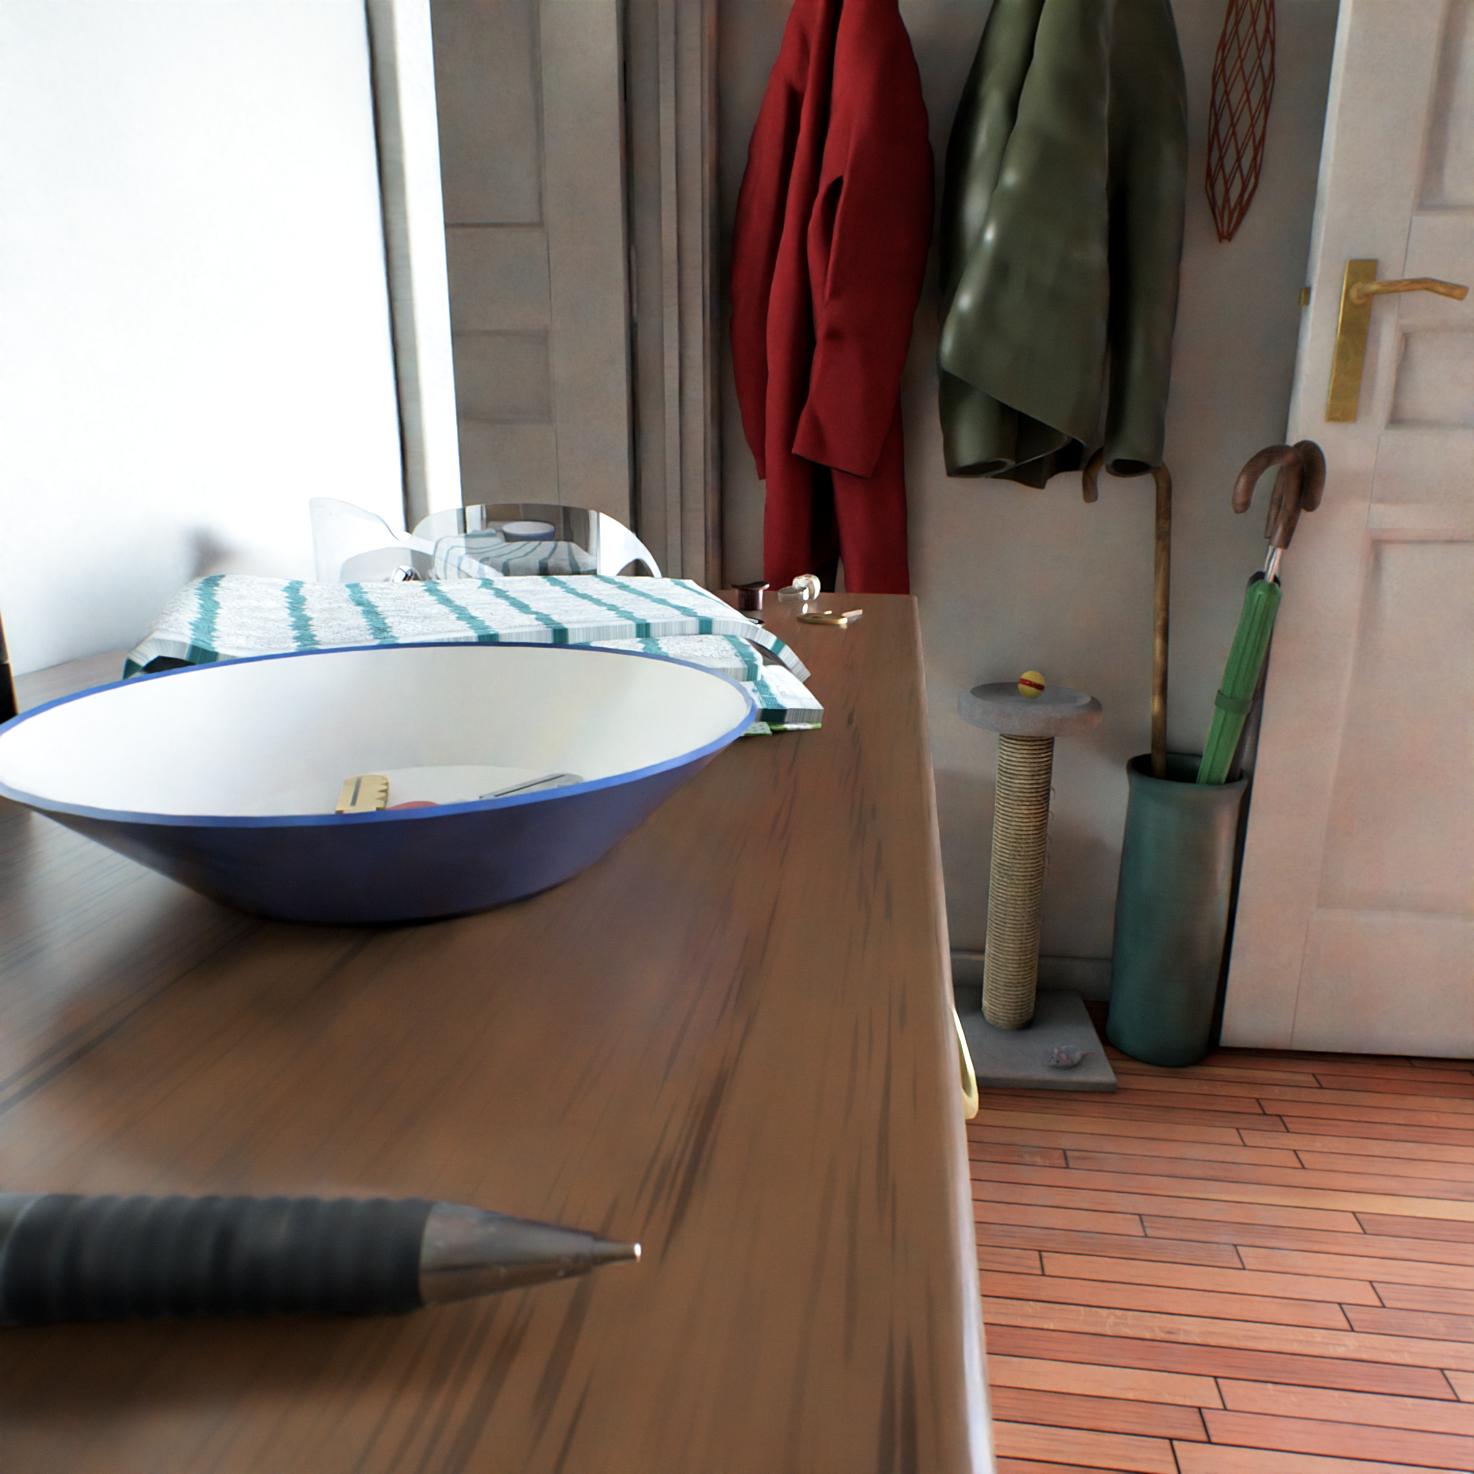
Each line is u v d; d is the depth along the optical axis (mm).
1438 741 1546
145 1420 82
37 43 371
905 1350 89
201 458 466
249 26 488
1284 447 1354
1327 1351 1124
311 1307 89
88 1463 79
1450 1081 1615
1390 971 1636
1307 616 1513
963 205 1449
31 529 377
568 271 1542
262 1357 88
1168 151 1389
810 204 1452
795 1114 121
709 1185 109
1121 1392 1073
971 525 1682
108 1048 133
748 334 1562
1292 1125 1505
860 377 1459
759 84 1561
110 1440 81
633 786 155
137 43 419
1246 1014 1674
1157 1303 1186
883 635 442
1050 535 1672
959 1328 92
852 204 1412
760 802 229
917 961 158
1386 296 1402
